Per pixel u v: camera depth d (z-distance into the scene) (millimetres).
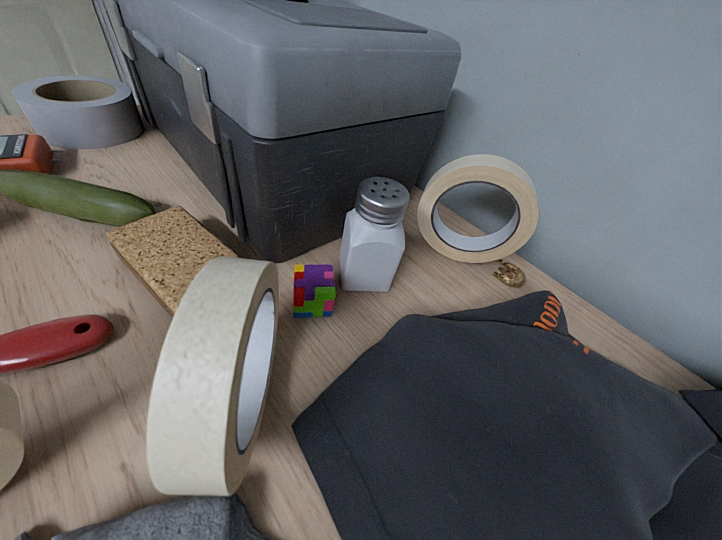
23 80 952
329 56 175
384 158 271
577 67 256
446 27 324
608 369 194
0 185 261
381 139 250
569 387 171
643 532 140
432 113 274
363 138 234
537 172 311
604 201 278
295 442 179
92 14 958
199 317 108
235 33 157
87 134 349
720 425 189
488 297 290
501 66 299
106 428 169
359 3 394
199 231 250
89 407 174
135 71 357
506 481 156
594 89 253
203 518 132
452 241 315
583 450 151
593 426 157
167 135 382
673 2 205
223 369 102
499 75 303
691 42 206
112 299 225
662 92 225
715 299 247
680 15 205
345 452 171
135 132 391
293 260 283
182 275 216
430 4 327
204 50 187
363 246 226
